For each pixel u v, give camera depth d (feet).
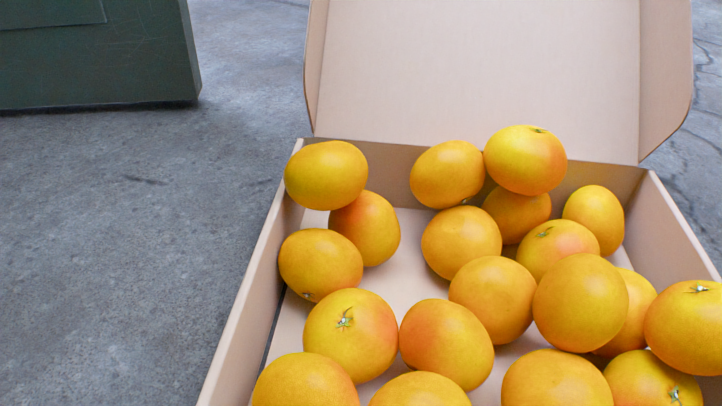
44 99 1.821
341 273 1.025
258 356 0.999
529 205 1.186
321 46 1.288
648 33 1.231
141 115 1.890
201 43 2.538
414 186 1.194
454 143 1.165
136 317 1.112
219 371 0.746
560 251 1.079
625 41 1.280
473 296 0.982
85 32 1.662
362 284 1.207
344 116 1.312
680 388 0.802
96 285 1.183
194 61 1.850
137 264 1.247
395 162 1.341
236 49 2.473
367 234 1.121
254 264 0.930
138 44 1.718
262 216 1.419
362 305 0.937
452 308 0.893
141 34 1.694
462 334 0.853
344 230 1.141
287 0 3.214
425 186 1.161
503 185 1.136
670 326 0.788
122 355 1.027
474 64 1.301
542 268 1.102
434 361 0.859
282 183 1.142
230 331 0.805
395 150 1.313
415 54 1.313
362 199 1.144
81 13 1.605
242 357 0.873
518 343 1.076
